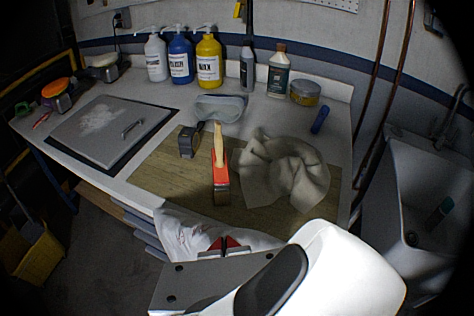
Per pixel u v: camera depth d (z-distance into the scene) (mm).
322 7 635
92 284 1082
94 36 1142
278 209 466
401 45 570
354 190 1099
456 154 633
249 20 755
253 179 522
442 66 507
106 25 1053
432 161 656
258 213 461
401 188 802
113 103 801
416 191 767
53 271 1092
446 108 589
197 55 803
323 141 633
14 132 1876
